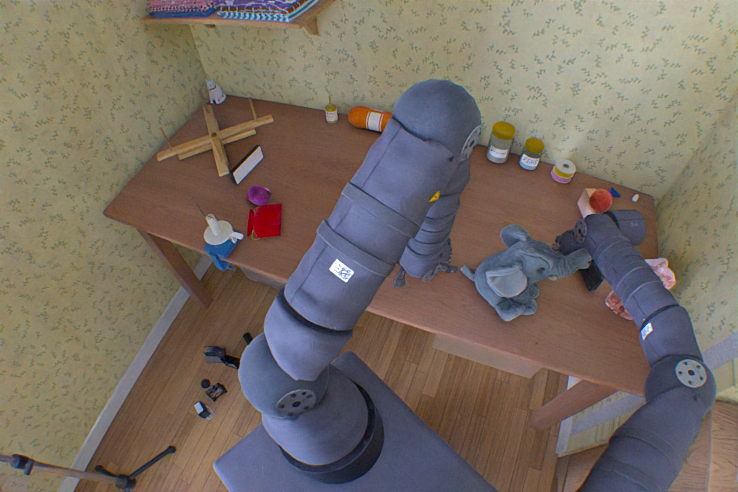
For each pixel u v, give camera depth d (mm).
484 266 948
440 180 396
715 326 735
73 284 1222
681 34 780
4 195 893
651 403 413
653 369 462
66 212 1121
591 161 1215
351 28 1161
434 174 389
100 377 1444
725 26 705
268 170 1289
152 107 1335
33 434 1143
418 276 722
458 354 1673
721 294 743
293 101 1509
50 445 1227
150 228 1169
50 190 1040
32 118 906
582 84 1021
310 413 462
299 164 1298
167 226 1170
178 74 1396
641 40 845
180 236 1145
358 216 394
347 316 419
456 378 1636
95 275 1312
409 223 400
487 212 1157
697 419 384
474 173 1251
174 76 1381
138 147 1338
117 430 1519
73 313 1248
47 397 1190
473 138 397
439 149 379
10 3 711
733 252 732
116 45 1085
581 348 907
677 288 957
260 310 1847
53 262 1119
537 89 1097
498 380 1621
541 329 941
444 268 930
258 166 1303
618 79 959
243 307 1858
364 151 1323
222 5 974
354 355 679
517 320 958
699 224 913
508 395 1582
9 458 786
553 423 1363
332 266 403
